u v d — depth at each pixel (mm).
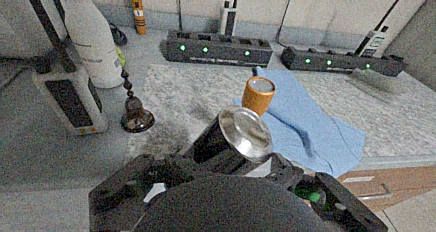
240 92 496
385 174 481
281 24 740
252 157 149
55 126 337
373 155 410
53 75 246
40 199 321
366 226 77
